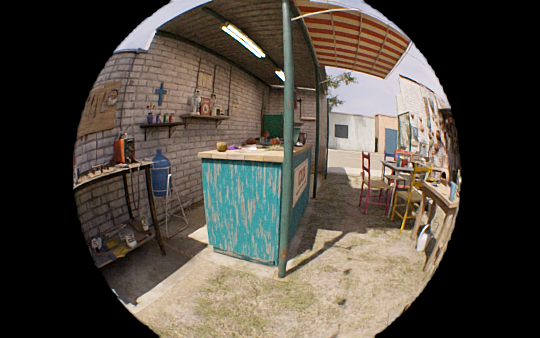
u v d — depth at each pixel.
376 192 3.475
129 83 1.370
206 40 2.201
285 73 1.060
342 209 2.734
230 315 0.891
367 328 0.570
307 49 2.389
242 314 0.917
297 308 0.974
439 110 3.469
